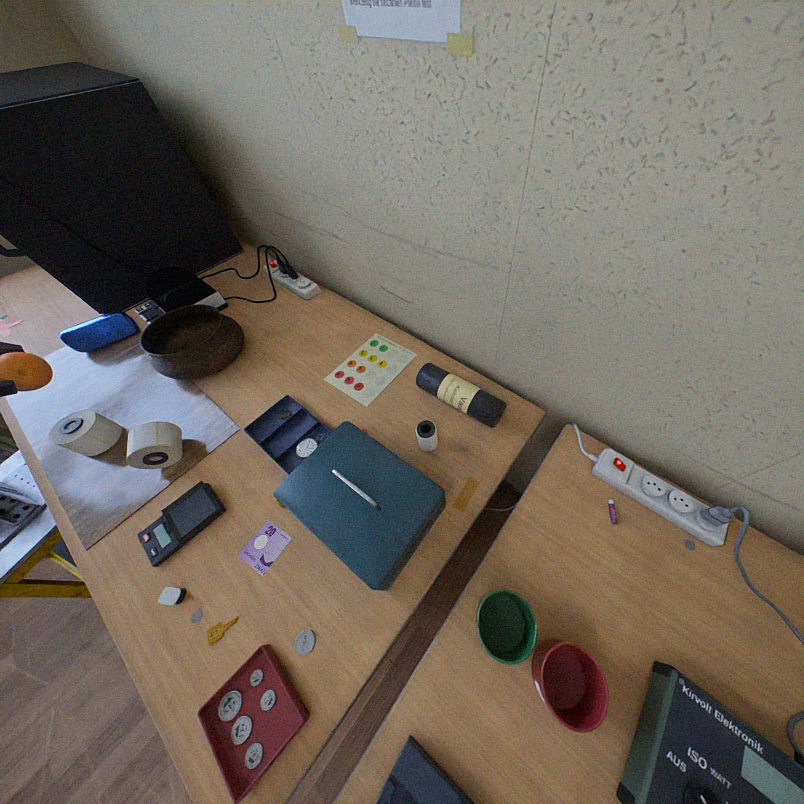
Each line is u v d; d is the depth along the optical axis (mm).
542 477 616
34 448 680
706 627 474
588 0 296
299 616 495
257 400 743
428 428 627
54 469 650
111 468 648
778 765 355
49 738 940
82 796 872
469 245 584
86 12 868
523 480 1187
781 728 411
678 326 448
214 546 558
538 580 515
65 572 1200
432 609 1102
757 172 303
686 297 416
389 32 421
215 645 477
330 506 507
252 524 578
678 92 300
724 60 272
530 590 507
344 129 582
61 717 966
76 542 568
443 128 465
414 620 1085
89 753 920
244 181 960
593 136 362
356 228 767
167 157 857
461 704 432
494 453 648
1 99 659
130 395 758
